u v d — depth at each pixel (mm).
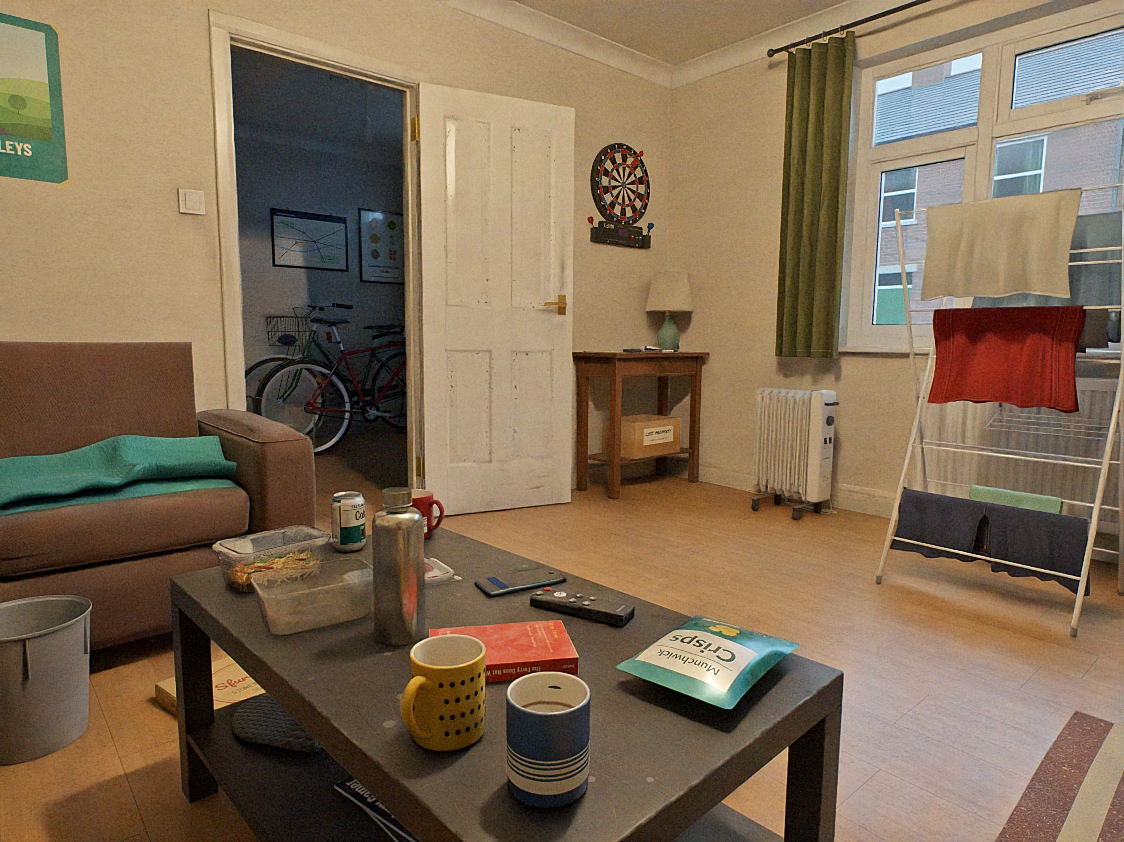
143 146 2426
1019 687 1712
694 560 2671
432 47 3116
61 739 1418
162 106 2452
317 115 5001
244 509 1907
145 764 1374
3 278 2210
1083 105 2775
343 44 2852
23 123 2206
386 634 969
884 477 3355
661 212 4217
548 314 3398
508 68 3393
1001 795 1304
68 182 2295
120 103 2370
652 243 4190
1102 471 2074
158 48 2428
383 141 5653
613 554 2736
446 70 3173
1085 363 2721
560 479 3528
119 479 1792
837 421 3517
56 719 1404
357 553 1385
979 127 3058
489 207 3216
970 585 2425
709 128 3981
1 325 2218
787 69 3419
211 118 2558
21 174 2214
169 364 2232
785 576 2500
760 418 3474
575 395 3891
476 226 3195
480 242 3212
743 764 742
